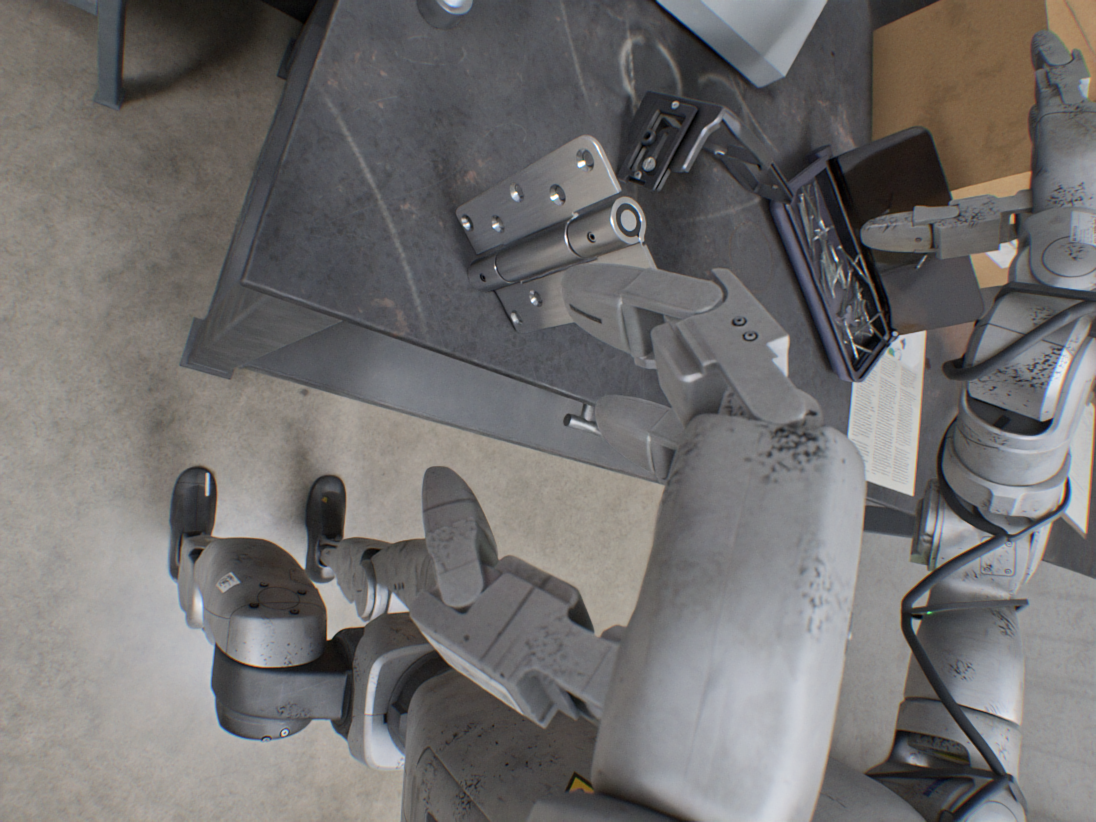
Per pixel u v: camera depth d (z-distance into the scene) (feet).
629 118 1.633
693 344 0.501
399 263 1.257
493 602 0.484
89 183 3.289
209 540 2.736
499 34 1.411
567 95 1.517
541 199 1.108
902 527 5.269
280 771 3.737
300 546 3.884
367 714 1.572
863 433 2.237
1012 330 0.941
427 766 1.079
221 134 3.693
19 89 3.091
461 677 1.364
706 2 1.632
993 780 0.952
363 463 4.137
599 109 1.574
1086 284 0.931
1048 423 1.022
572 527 5.087
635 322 0.592
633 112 1.642
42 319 3.151
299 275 1.145
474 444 4.611
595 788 0.359
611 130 1.594
